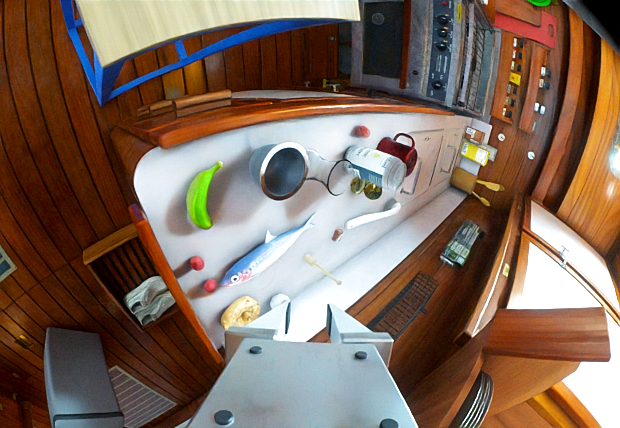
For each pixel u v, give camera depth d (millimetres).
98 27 87
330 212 520
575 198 497
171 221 295
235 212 357
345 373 94
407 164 466
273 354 111
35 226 691
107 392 939
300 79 1124
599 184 344
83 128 638
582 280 340
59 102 492
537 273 380
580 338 108
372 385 84
